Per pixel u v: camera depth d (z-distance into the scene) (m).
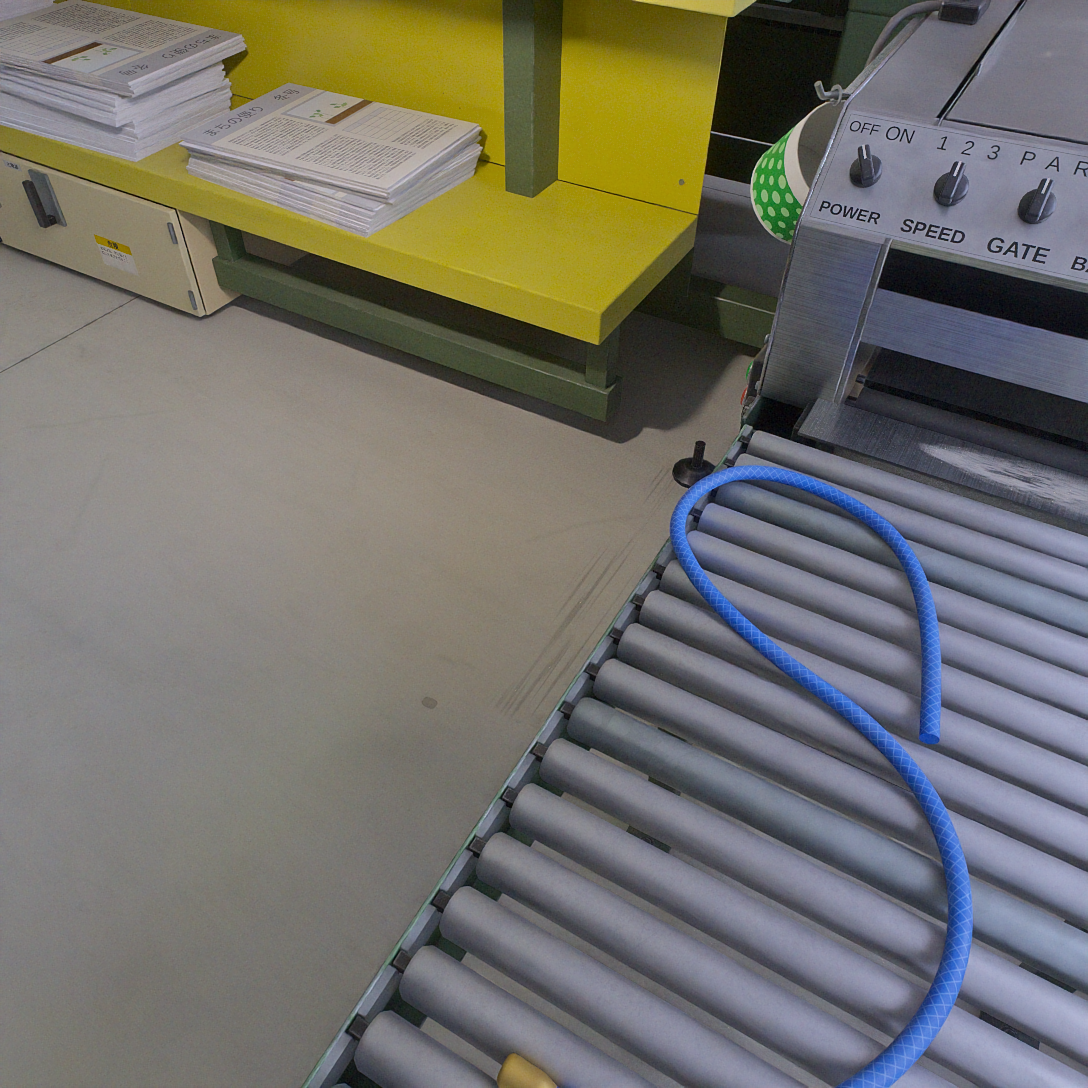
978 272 0.677
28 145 1.808
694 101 1.480
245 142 1.584
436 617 1.333
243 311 1.928
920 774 0.526
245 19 1.828
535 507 1.507
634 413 1.697
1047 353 0.689
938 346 0.726
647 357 1.832
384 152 1.566
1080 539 0.684
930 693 0.567
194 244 1.778
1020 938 0.477
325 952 0.992
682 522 0.679
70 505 1.491
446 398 1.721
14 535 1.440
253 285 1.807
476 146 1.667
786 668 0.584
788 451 0.757
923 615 0.614
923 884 0.494
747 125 2.236
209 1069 0.913
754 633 0.599
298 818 1.103
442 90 1.700
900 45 0.814
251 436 1.628
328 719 1.204
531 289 1.405
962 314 0.702
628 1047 0.443
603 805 0.532
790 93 2.143
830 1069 0.433
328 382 1.751
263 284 1.789
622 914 0.477
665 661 0.601
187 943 0.998
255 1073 0.910
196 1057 0.920
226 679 1.248
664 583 0.657
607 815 1.112
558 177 1.689
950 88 0.738
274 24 1.800
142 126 1.694
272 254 1.972
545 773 0.545
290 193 1.565
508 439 1.635
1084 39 0.819
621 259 1.478
